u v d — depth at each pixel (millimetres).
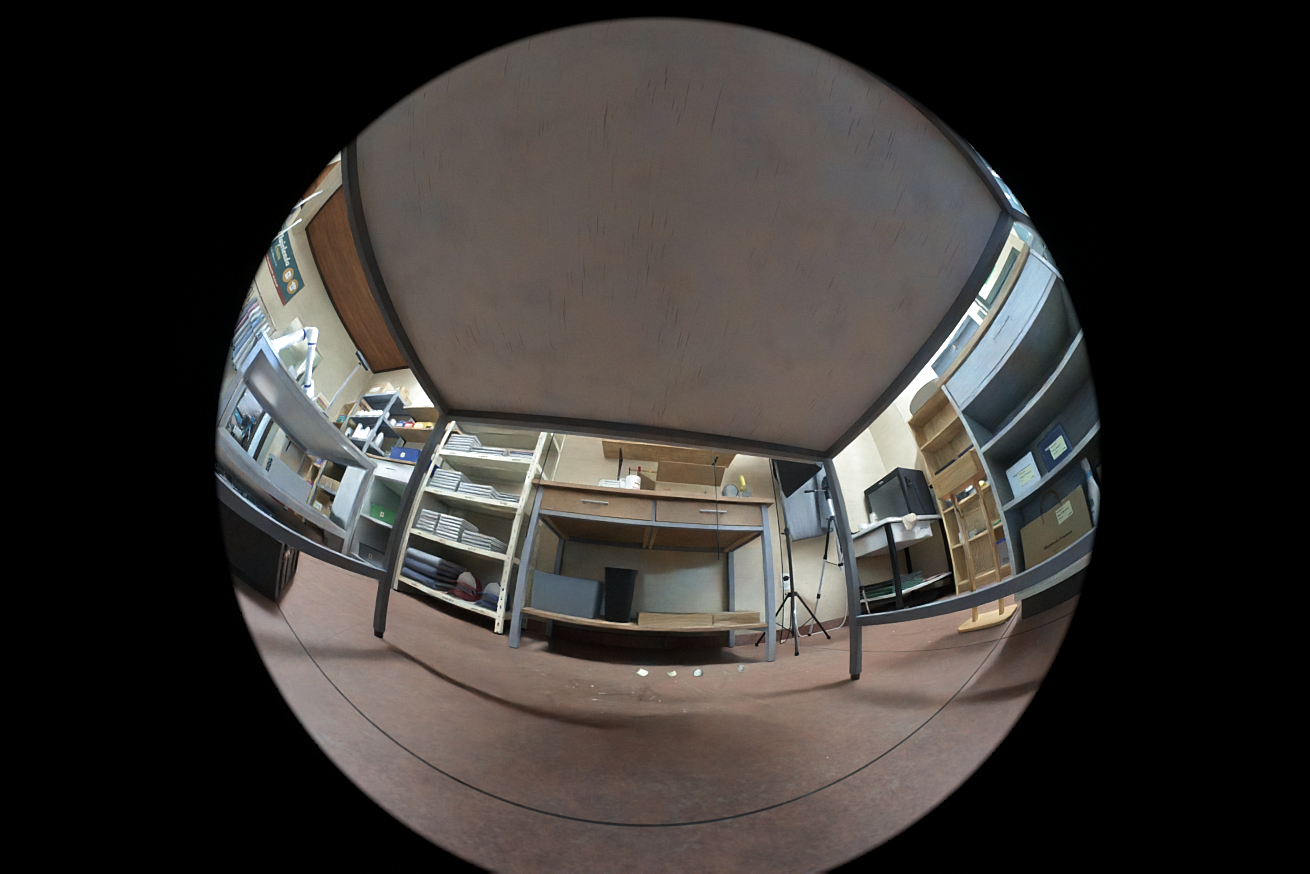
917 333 388
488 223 282
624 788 162
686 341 543
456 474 1483
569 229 326
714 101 113
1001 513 306
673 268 398
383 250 231
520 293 430
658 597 1604
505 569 1209
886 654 559
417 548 1303
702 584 1671
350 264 944
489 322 482
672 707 496
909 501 1525
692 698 562
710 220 311
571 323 506
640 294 449
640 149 203
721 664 973
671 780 187
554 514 1215
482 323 481
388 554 465
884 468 2383
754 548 1830
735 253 360
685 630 1001
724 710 460
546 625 1373
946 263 207
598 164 223
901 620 391
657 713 455
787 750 227
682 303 463
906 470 1695
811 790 104
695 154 208
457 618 1046
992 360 322
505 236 315
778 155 182
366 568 360
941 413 1539
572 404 739
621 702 513
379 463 1286
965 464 528
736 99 103
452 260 327
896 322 389
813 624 1516
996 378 329
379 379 2456
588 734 315
